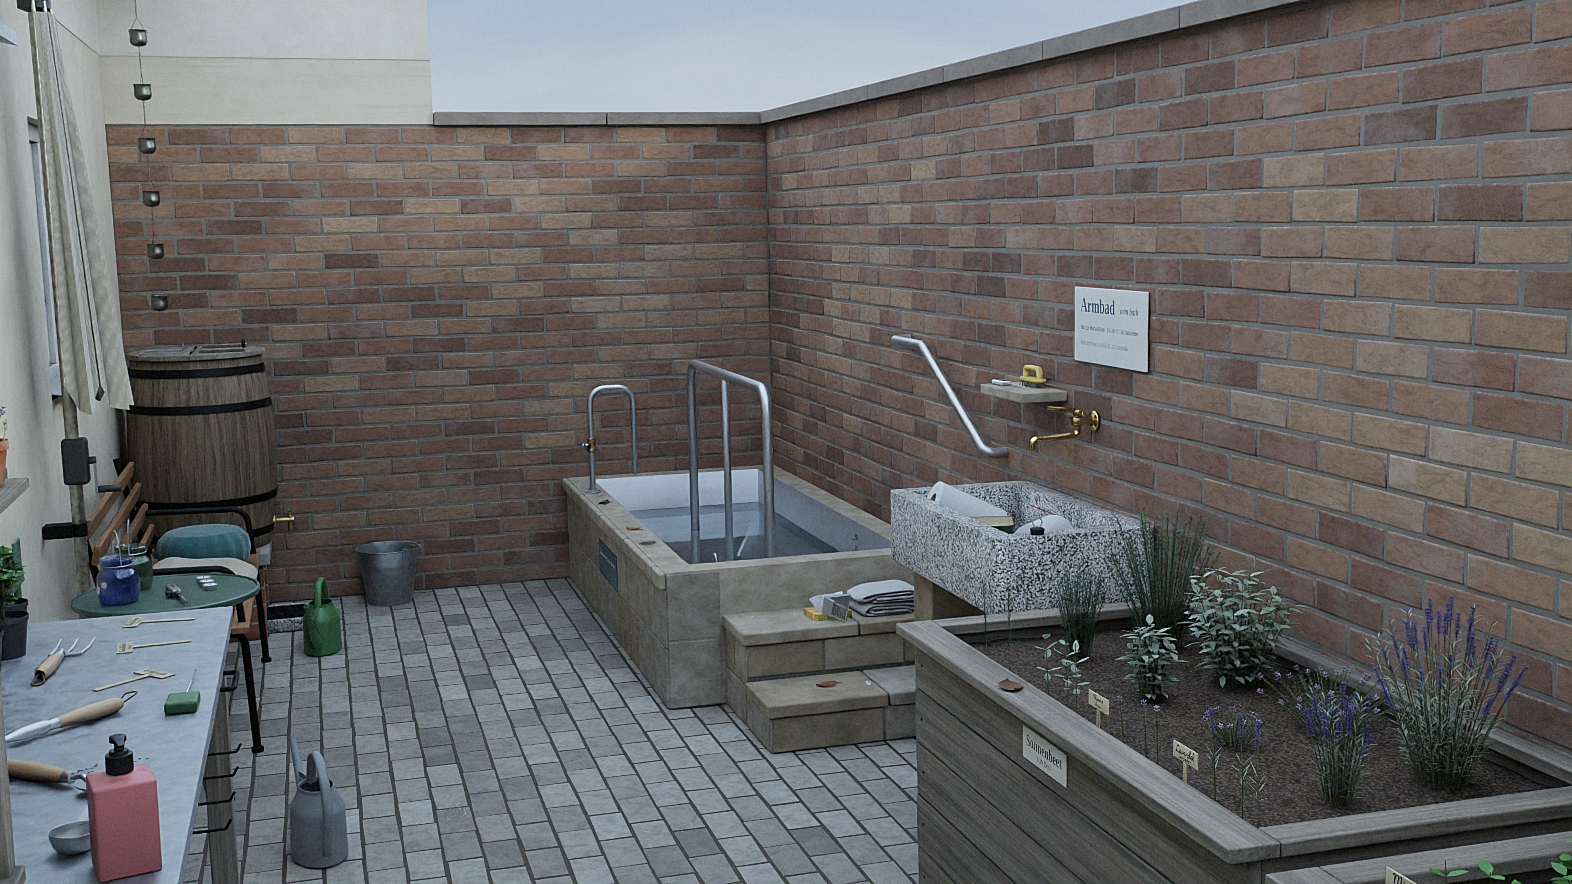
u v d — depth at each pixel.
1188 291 4.248
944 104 5.784
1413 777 3.118
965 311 5.704
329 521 7.663
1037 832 3.454
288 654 6.712
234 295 7.421
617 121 7.777
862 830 4.663
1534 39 3.026
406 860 4.524
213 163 7.331
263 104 7.357
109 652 3.303
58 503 5.278
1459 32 3.215
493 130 7.658
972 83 5.530
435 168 7.605
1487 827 2.771
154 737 2.747
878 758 5.271
